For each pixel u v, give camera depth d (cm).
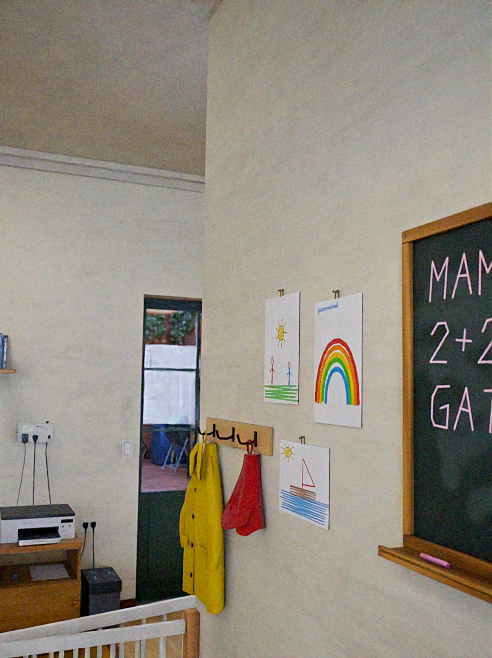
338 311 148.8
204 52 292.1
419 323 120.5
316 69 164.8
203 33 276.0
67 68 308.7
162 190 461.5
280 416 174.3
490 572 100.0
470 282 108.5
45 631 215.1
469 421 107.2
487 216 104.5
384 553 116.3
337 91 154.4
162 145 408.9
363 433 137.5
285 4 183.9
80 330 431.2
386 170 134.3
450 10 117.7
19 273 418.0
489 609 102.1
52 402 420.6
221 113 229.0
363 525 135.8
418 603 118.1
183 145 408.4
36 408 416.3
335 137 154.3
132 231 450.4
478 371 105.8
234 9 222.0
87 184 440.0
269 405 181.0
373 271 137.0
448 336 113.0
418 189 124.2
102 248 441.1
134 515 436.8
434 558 109.2
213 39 241.2
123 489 435.1
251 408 192.4
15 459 408.9
